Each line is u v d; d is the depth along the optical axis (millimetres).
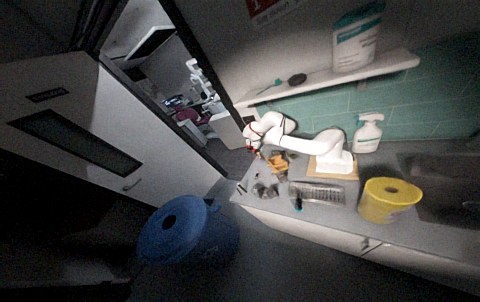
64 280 1101
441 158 564
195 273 1286
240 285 1100
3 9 792
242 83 729
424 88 493
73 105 907
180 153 1529
